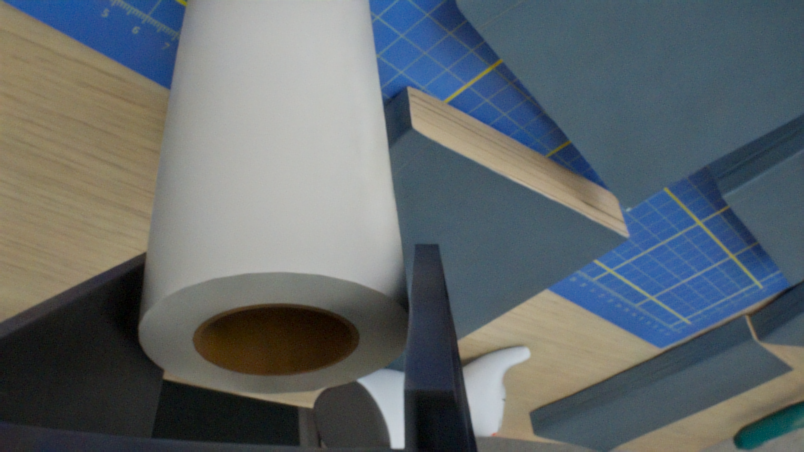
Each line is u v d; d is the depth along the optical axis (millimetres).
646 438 623
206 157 109
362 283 101
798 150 226
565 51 173
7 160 208
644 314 366
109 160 216
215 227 99
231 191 103
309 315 131
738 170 242
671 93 190
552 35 168
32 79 183
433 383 59
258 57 122
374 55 150
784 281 362
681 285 343
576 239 247
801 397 617
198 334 108
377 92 140
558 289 326
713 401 478
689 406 478
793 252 285
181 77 130
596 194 251
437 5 181
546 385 446
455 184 212
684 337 406
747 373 437
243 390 129
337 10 140
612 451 928
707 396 465
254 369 123
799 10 167
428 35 189
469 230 235
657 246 305
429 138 193
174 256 100
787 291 381
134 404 106
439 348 69
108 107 197
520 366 410
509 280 268
